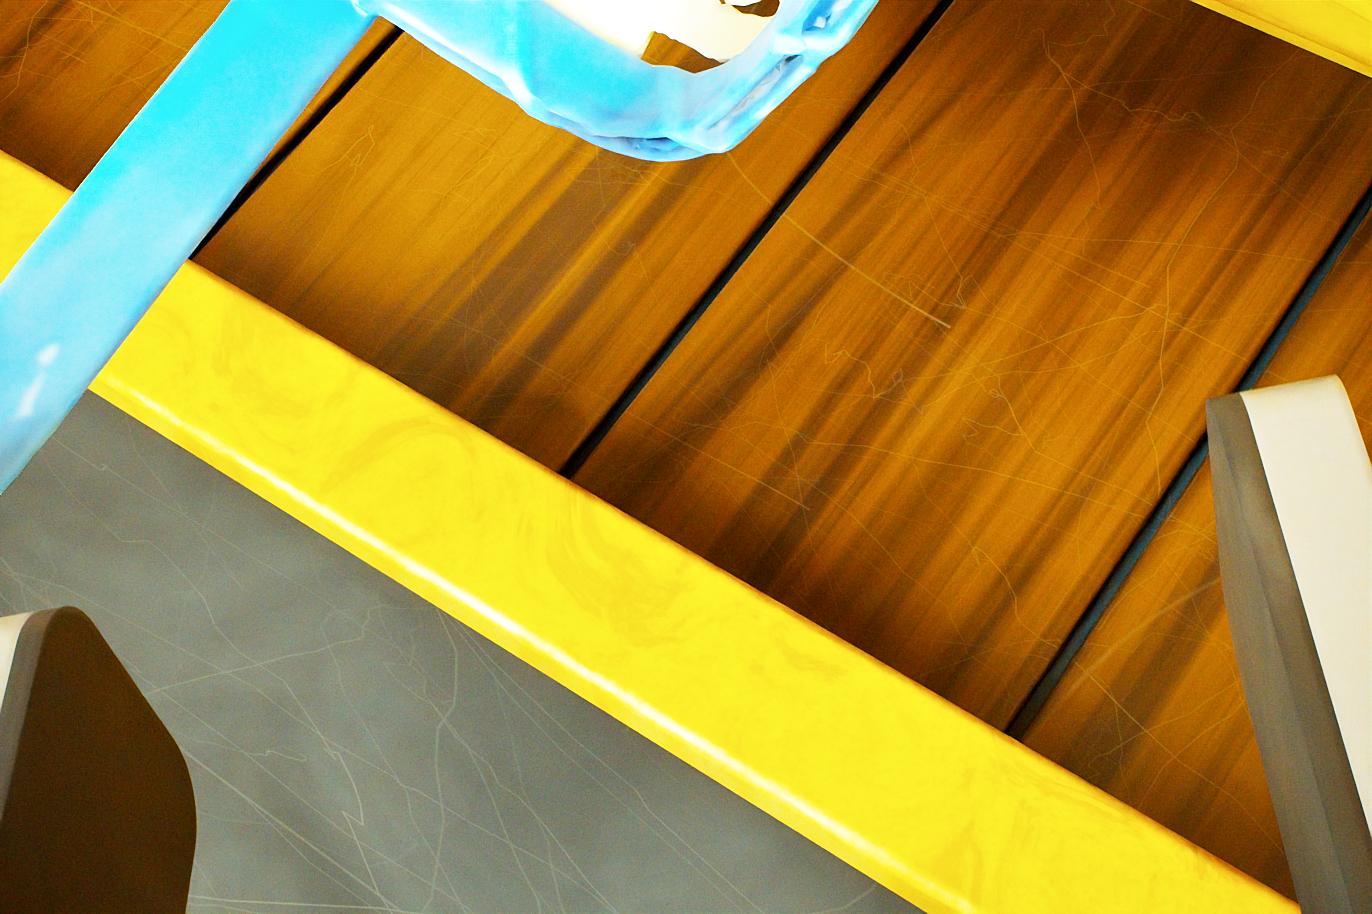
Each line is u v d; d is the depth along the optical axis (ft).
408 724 1.211
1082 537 1.262
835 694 1.160
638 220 1.408
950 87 1.438
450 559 1.223
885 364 1.335
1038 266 1.360
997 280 1.358
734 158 1.426
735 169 1.421
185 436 1.294
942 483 1.289
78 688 0.413
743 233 1.395
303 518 1.275
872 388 1.327
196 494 1.300
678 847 1.160
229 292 1.333
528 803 1.180
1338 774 0.318
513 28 1.064
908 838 1.116
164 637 1.253
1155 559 1.251
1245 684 0.410
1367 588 0.338
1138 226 1.368
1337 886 0.316
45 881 0.386
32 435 0.997
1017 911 1.091
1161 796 1.179
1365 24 1.258
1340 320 1.319
